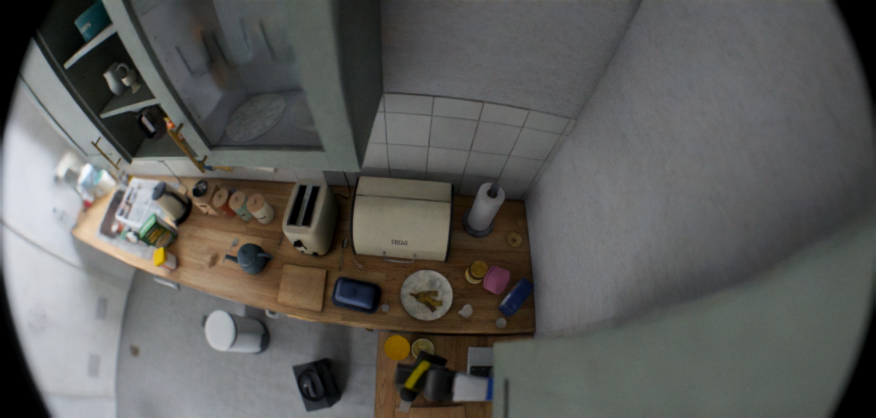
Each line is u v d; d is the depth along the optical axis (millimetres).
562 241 869
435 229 979
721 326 80
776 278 53
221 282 887
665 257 410
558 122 817
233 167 931
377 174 1116
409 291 992
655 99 439
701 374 82
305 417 1306
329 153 536
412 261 1005
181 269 864
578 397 195
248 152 521
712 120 292
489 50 620
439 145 953
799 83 105
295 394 1378
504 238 1156
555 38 563
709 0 222
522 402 324
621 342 162
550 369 261
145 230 736
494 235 1159
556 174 950
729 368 66
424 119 844
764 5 116
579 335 223
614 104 595
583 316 675
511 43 595
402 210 974
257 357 1450
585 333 214
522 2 490
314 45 315
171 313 1408
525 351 340
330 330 1659
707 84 289
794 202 140
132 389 900
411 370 543
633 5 425
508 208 1234
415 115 829
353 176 1130
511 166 1041
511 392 373
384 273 1025
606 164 644
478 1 500
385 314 946
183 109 379
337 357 1572
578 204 785
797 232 133
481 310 993
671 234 401
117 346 1017
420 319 936
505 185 1159
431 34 586
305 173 1111
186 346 1320
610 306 564
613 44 540
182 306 1471
